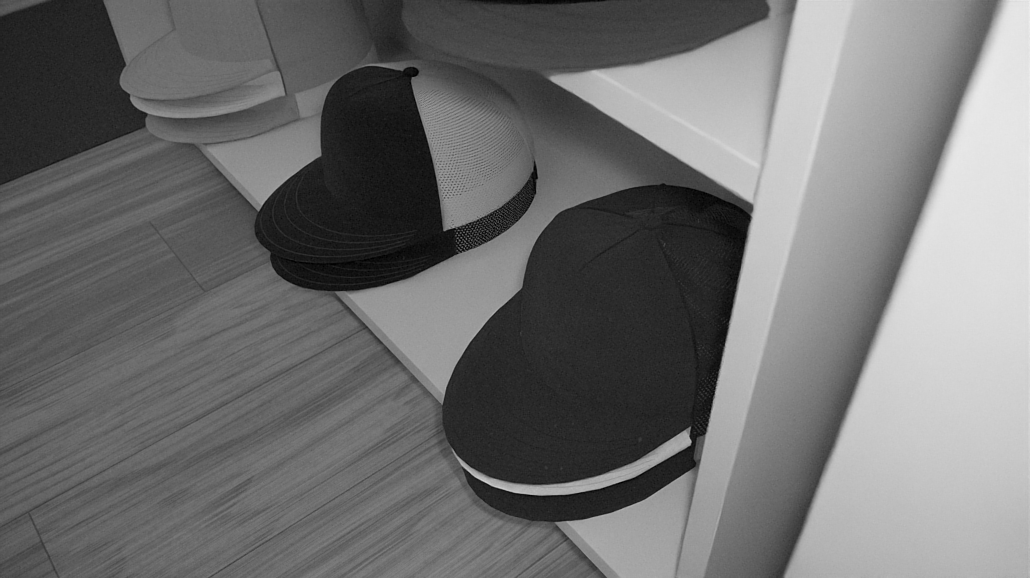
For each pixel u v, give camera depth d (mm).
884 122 314
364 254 754
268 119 957
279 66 927
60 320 897
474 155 784
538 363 592
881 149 325
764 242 328
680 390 568
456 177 757
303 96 965
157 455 774
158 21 1054
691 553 485
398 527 719
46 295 924
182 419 803
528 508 606
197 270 947
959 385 213
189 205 1029
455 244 802
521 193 835
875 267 391
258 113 959
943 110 343
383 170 737
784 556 588
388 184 744
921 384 222
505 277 788
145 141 1126
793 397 416
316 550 705
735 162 338
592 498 611
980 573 235
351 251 754
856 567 278
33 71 1240
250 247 973
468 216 787
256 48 906
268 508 734
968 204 189
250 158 926
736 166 339
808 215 315
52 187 1059
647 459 596
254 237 985
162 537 716
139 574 692
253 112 959
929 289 207
